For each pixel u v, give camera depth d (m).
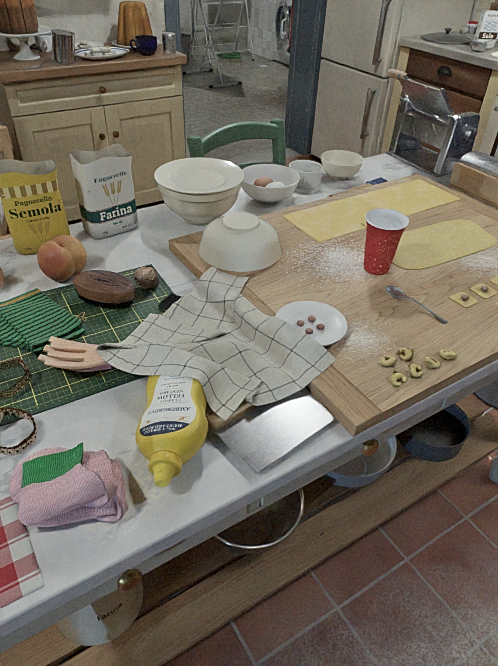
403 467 1.486
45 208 1.014
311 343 0.806
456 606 1.380
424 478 1.460
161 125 2.763
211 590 1.200
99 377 0.789
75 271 0.985
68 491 0.582
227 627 1.320
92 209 1.067
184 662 1.255
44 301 0.924
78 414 0.733
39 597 0.539
